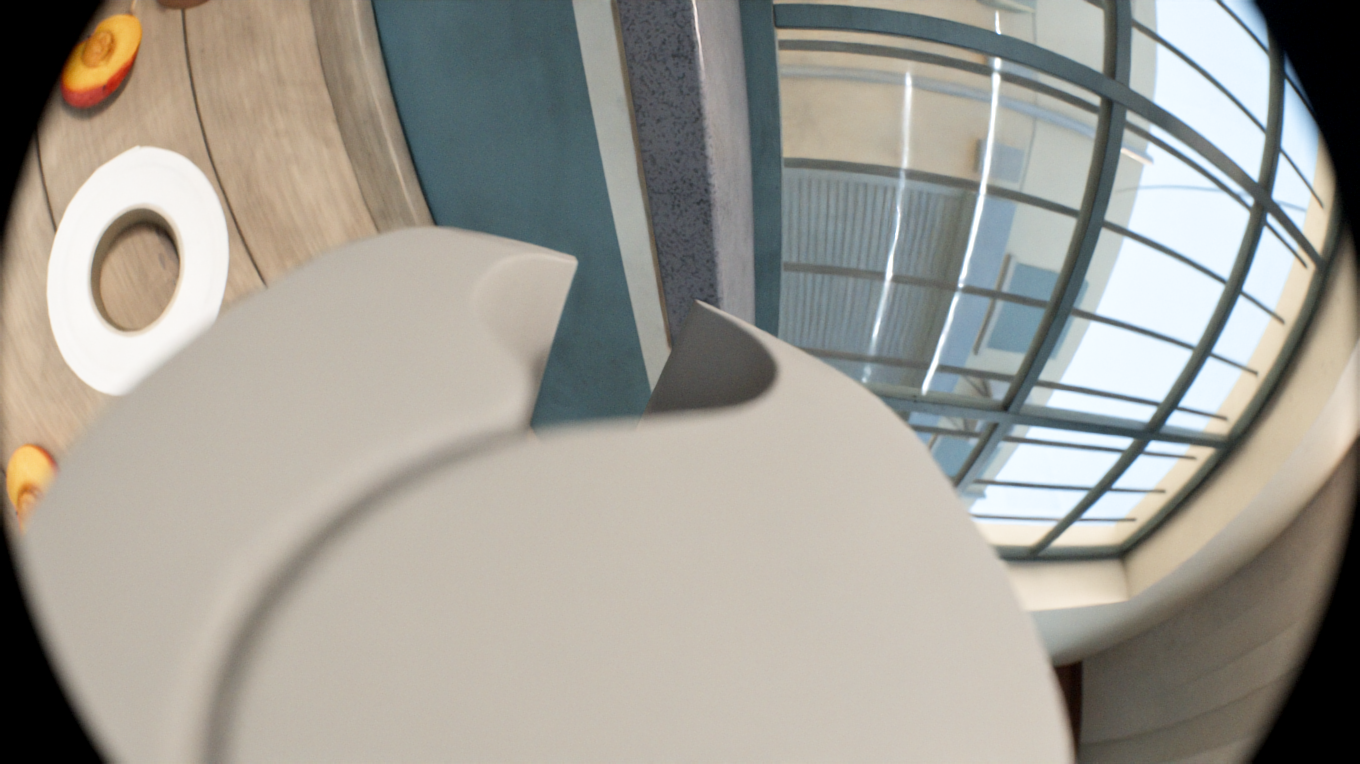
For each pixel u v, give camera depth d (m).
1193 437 0.258
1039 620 0.558
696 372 0.073
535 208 0.274
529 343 0.065
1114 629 0.557
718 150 0.199
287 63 0.144
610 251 0.285
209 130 0.105
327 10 0.137
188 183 0.090
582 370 0.390
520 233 0.295
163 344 0.097
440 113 0.229
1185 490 0.321
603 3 0.158
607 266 0.295
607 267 0.296
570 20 0.169
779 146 0.298
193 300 0.117
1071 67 0.139
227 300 0.167
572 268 0.069
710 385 0.068
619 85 0.196
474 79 0.206
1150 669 0.422
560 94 0.207
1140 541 0.442
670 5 0.135
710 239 0.224
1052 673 0.927
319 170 0.223
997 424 0.418
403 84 0.212
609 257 0.289
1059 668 0.926
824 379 0.051
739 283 0.305
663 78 0.164
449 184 0.276
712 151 0.189
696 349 0.075
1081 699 0.718
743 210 0.292
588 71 0.192
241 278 0.177
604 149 0.229
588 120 0.217
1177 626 0.389
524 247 0.058
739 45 0.227
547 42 0.181
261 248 0.190
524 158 0.246
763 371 0.052
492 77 0.203
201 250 0.116
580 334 0.355
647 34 0.148
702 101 0.169
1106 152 0.168
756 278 0.397
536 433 0.512
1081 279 0.257
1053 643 0.681
